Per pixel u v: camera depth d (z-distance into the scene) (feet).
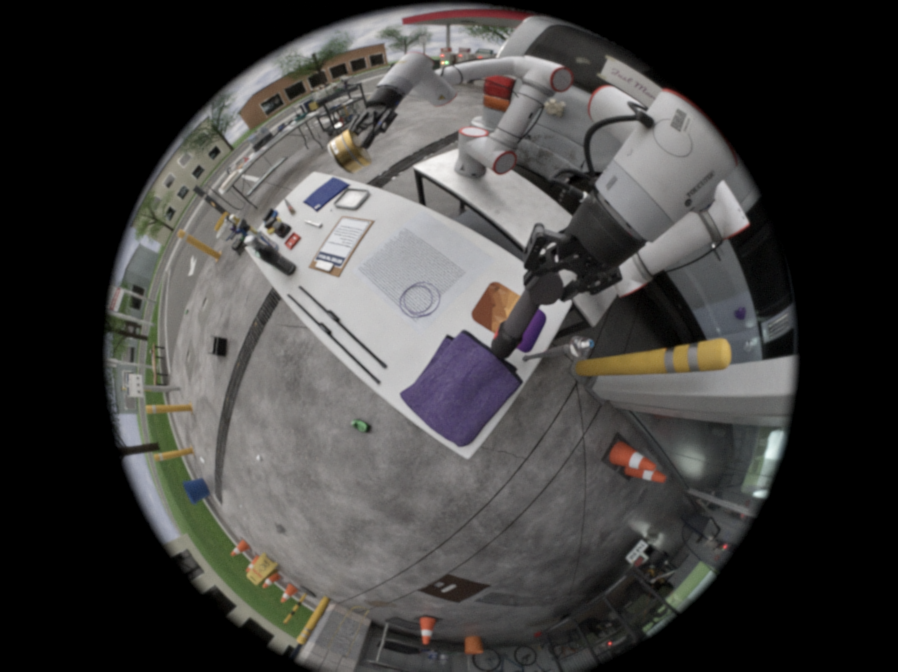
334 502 3.784
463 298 1.863
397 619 2.887
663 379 2.082
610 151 1.549
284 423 4.011
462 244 1.931
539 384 4.178
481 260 1.910
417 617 2.951
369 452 3.985
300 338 4.273
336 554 3.493
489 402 1.563
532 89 0.629
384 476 3.921
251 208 5.037
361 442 4.009
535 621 2.718
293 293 1.875
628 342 4.303
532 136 2.247
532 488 3.891
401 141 5.242
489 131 2.510
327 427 4.032
